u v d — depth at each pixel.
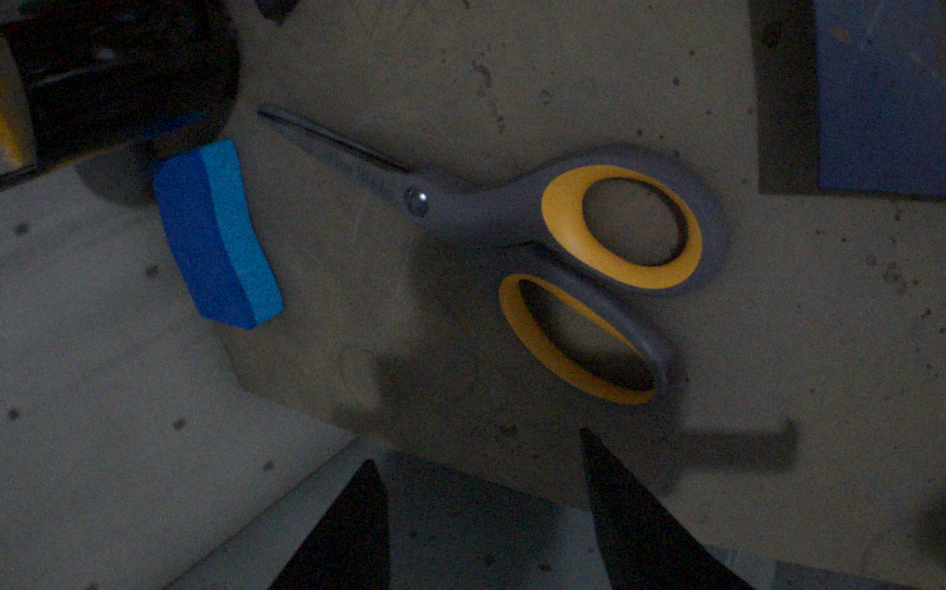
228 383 0.421
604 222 0.184
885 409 0.150
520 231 0.188
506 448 0.263
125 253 0.350
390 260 0.254
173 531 0.385
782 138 0.140
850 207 0.136
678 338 0.186
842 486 0.169
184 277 0.336
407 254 0.246
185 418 0.394
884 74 0.096
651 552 0.074
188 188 0.285
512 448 0.261
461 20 0.181
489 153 0.199
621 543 0.079
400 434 0.312
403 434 0.310
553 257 0.193
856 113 0.103
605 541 0.092
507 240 0.192
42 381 0.307
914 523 0.156
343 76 0.223
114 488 0.348
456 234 0.203
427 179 0.203
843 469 0.167
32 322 0.300
